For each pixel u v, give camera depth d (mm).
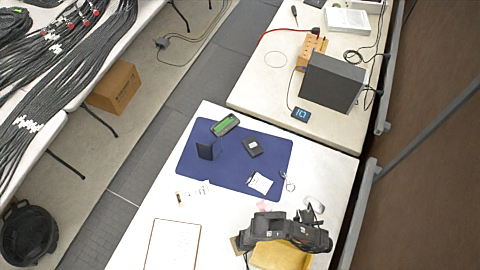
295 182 1449
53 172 2380
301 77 1761
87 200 2271
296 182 1449
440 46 1083
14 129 1701
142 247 1297
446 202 684
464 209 599
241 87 1721
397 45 1690
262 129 1590
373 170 1305
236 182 1446
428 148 904
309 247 1002
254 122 1610
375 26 2001
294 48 1876
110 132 2567
